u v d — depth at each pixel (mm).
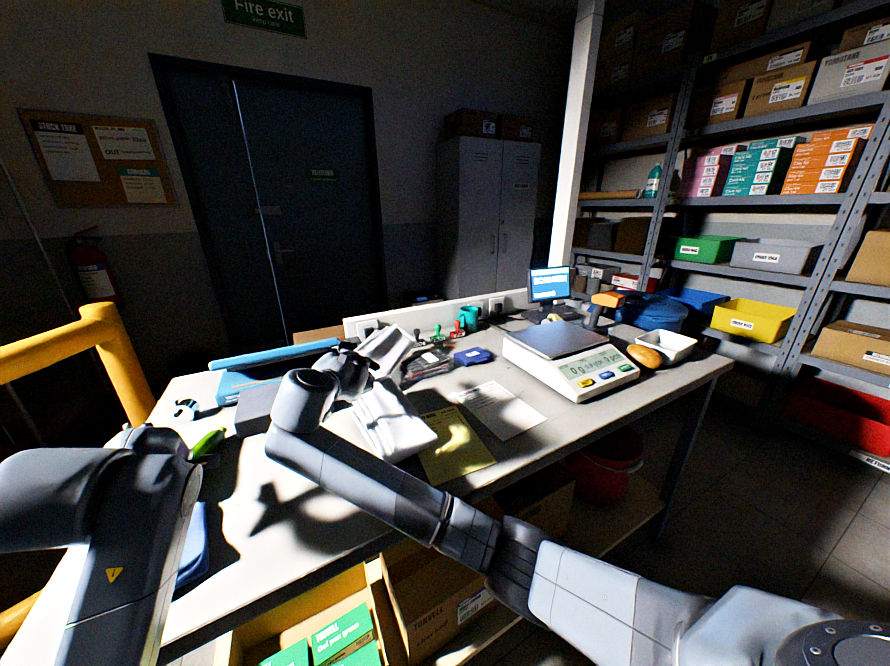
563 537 1123
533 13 2831
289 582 431
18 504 241
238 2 1930
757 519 1413
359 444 678
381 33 2333
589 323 1258
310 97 2328
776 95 1667
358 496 461
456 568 847
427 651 817
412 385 899
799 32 1544
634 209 2847
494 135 2632
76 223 1900
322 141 2451
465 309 1300
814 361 1688
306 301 2768
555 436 692
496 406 795
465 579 822
